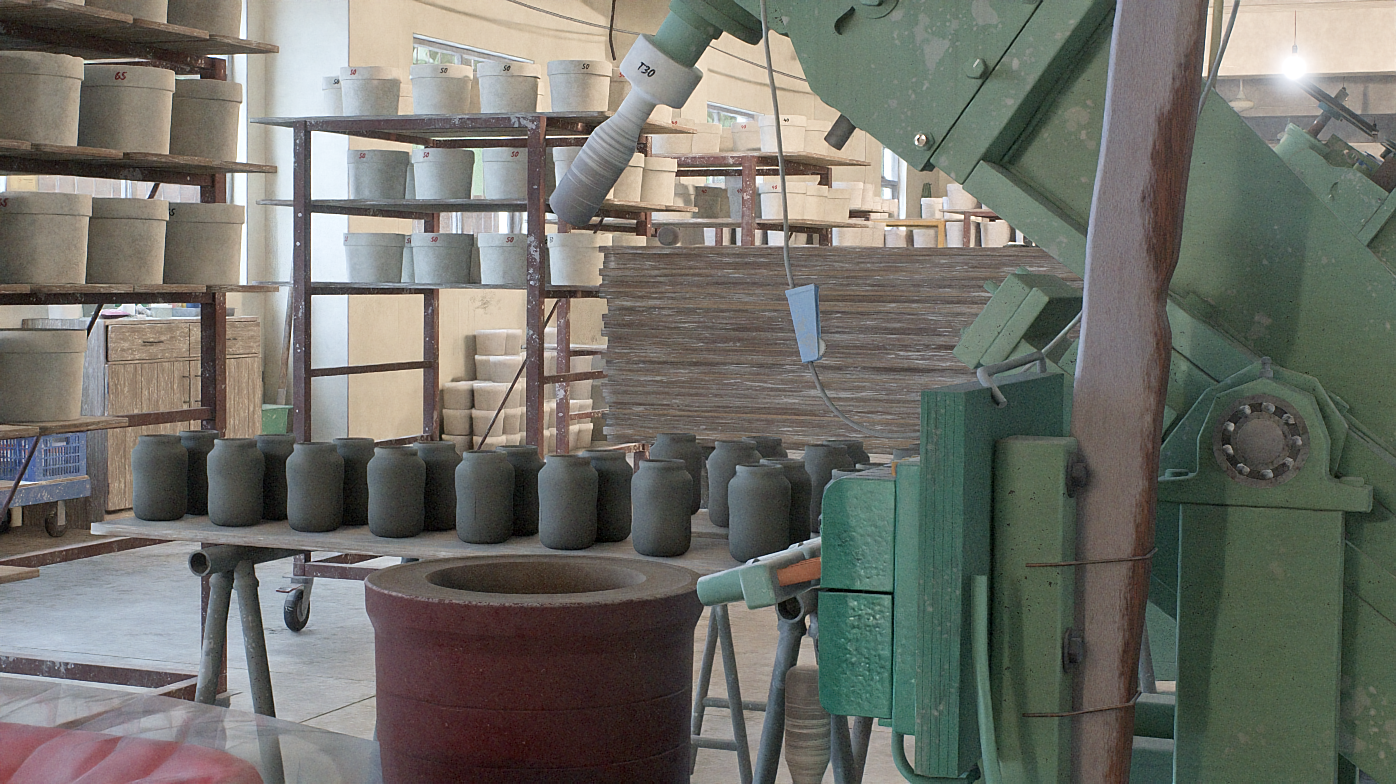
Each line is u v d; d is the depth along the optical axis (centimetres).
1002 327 139.2
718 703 428.5
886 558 112.4
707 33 152.2
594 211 157.7
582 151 156.5
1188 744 130.5
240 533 242.7
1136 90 114.2
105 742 116.8
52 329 372.9
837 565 113.5
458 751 150.3
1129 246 114.8
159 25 377.4
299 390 598.6
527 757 149.4
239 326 906.2
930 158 141.6
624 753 151.9
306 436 599.8
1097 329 115.7
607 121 156.0
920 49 141.1
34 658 449.1
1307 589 127.3
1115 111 114.7
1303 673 127.6
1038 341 141.6
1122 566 115.8
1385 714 130.7
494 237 583.0
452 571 165.9
